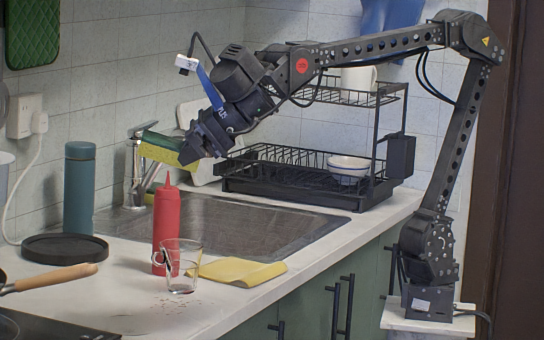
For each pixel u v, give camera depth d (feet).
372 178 9.711
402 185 10.955
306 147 11.276
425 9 10.610
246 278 7.627
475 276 10.779
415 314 7.372
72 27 8.647
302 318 8.356
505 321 11.113
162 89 10.038
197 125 6.302
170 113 10.228
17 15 7.745
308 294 8.400
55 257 7.775
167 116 10.185
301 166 10.810
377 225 9.476
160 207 7.643
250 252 9.851
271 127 11.387
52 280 5.948
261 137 11.445
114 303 7.134
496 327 11.158
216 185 10.481
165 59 10.013
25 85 8.205
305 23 11.085
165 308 7.110
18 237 8.373
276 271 7.867
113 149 9.431
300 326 8.341
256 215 9.799
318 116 11.179
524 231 10.909
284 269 7.941
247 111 6.315
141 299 7.246
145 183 9.326
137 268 7.876
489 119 10.504
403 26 10.471
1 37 7.695
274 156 10.906
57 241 8.186
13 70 7.804
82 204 8.425
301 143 11.290
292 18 11.129
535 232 10.869
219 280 7.678
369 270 9.622
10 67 7.765
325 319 8.805
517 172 10.851
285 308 8.029
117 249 8.288
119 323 6.789
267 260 8.240
